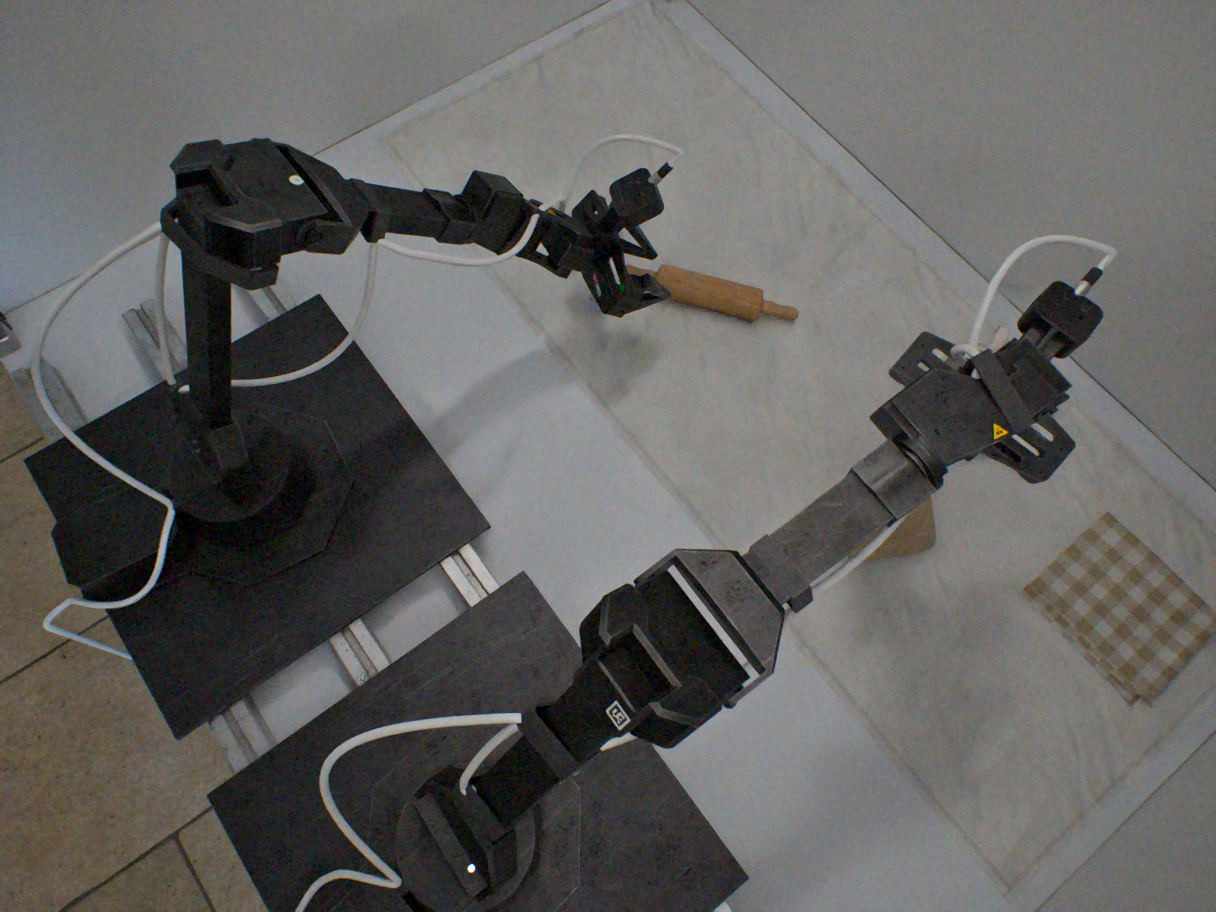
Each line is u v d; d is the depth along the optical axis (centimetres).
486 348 110.3
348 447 99.5
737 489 103.6
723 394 108.5
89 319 110.5
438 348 110.1
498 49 128.1
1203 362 96.7
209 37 99.1
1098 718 94.3
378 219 71.6
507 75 128.2
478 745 86.4
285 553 93.6
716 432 106.4
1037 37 91.2
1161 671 95.4
